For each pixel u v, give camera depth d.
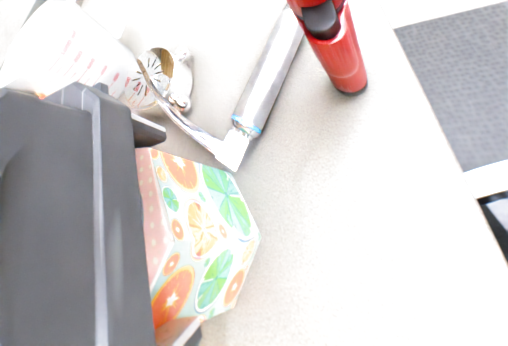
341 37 0.122
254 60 0.282
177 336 0.107
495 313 0.122
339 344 0.144
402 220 0.157
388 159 0.177
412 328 0.133
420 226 0.152
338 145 0.198
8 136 0.075
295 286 0.168
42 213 0.073
